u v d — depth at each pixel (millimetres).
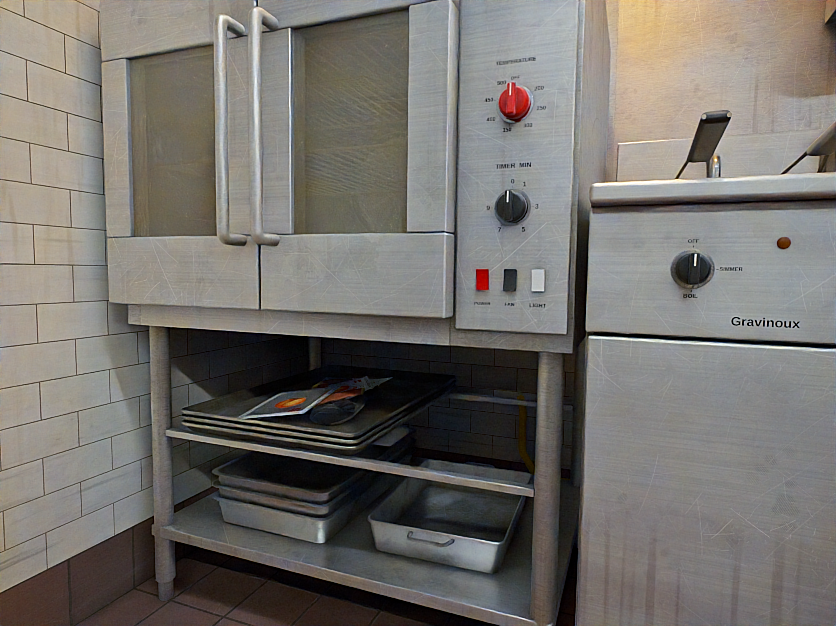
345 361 1996
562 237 823
